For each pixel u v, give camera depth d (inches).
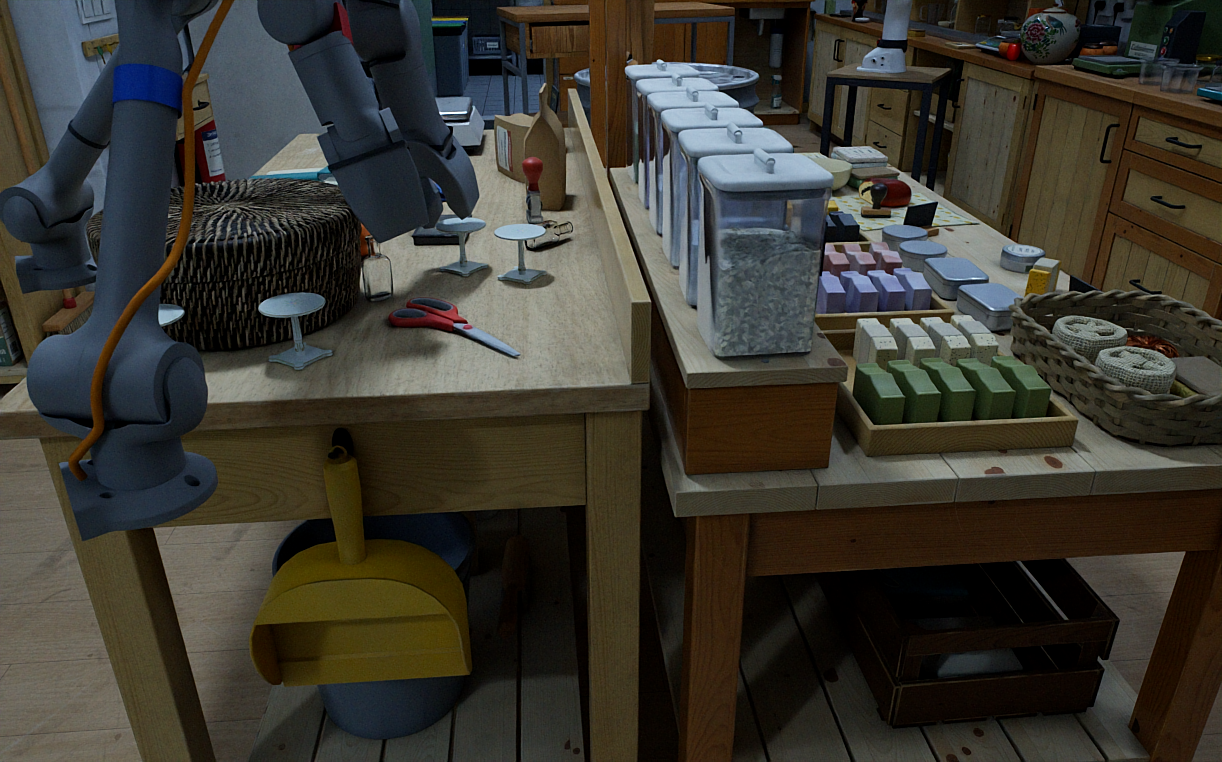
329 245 40.64
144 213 27.59
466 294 46.10
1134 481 38.47
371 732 52.79
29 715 66.90
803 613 58.52
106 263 27.32
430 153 44.32
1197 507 41.62
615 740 46.38
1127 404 39.49
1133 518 41.59
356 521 38.54
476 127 76.65
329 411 36.15
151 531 41.12
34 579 81.09
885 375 40.60
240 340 39.87
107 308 27.21
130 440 27.46
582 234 55.22
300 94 150.91
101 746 64.28
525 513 73.87
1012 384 41.24
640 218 54.72
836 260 55.49
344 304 43.27
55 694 68.73
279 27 36.39
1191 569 44.51
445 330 41.91
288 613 38.59
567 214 59.21
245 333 40.09
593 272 48.98
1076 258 130.47
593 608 42.56
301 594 38.27
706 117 44.82
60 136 114.21
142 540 40.17
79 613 76.95
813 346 37.56
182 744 44.11
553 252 52.12
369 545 40.58
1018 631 47.52
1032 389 39.89
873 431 38.64
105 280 27.29
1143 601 77.30
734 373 35.56
